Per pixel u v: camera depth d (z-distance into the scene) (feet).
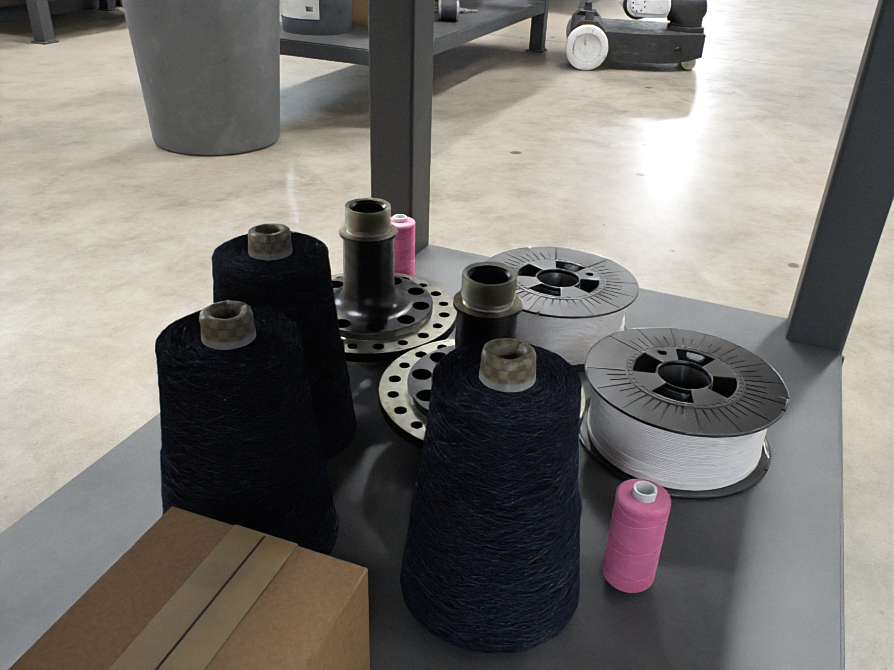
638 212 6.934
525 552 1.769
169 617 1.512
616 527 2.014
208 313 1.819
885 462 3.968
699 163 8.256
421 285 3.217
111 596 1.552
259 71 7.722
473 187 7.356
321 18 9.351
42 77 10.605
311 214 6.624
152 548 1.666
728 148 8.782
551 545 1.792
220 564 1.632
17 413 4.072
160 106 7.700
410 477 2.493
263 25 7.561
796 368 3.151
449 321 2.940
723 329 3.413
